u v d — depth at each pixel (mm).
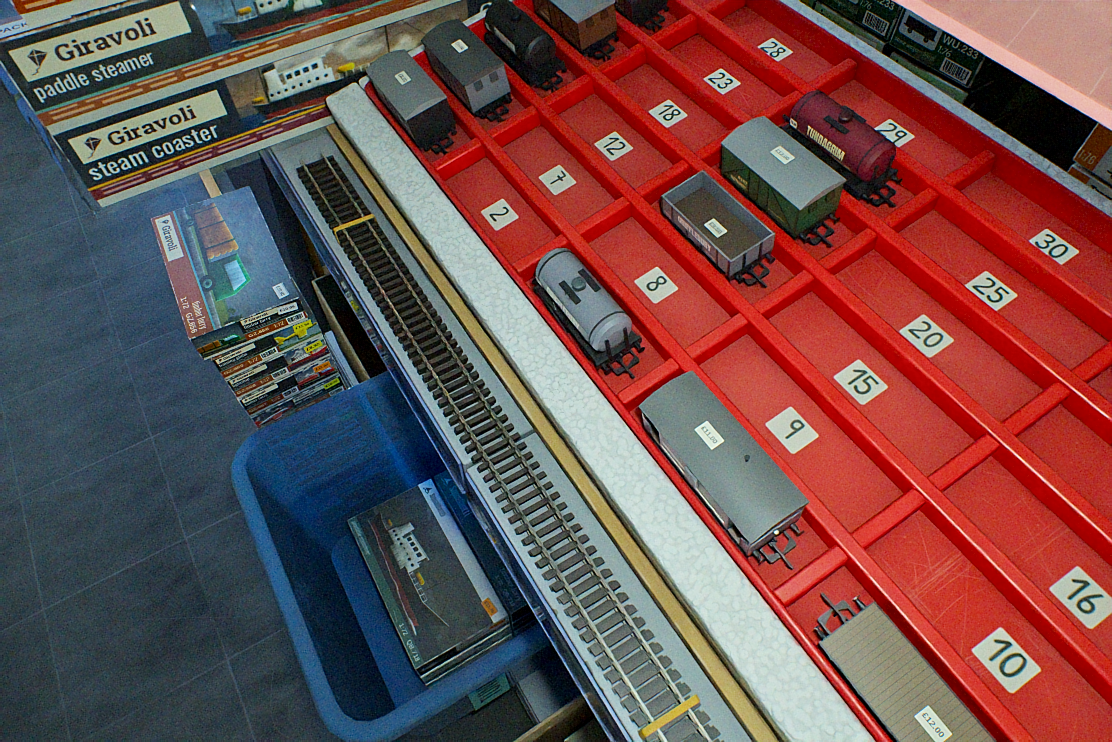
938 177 427
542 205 471
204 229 839
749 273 423
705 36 541
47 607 1108
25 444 1275
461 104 533
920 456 366
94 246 1558
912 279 413
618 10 559
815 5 564
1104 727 298
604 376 420
